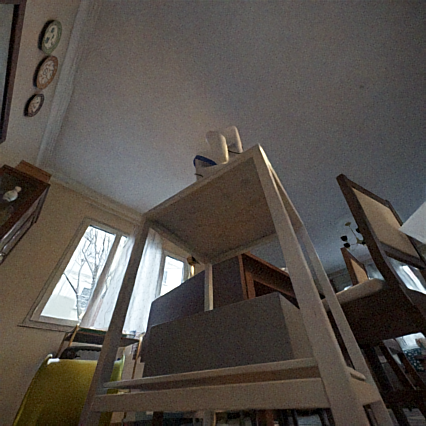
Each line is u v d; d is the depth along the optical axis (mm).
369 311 640
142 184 3180
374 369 881
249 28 1884
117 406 315
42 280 2282
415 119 2555
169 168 2979
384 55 2064
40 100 1917
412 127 2631
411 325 722
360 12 1828
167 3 1751
